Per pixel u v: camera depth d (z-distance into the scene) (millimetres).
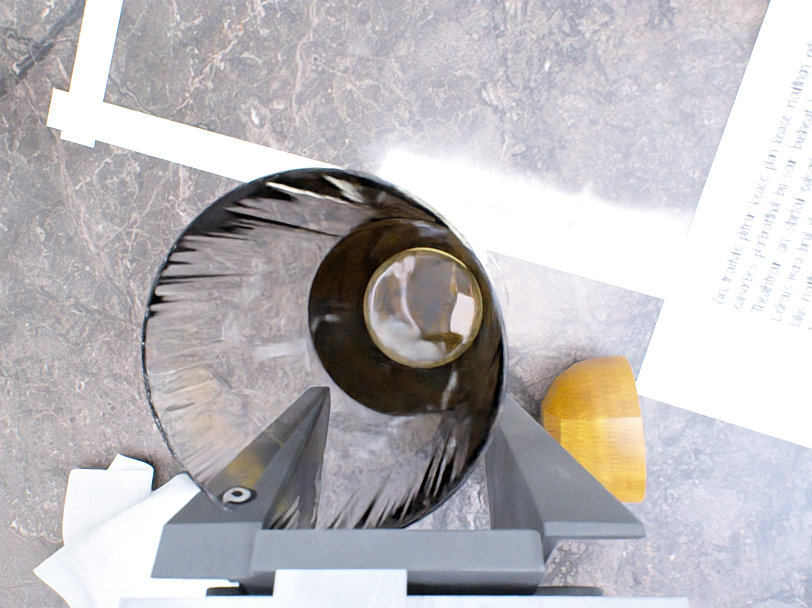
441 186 267
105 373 303
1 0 296
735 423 254
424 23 263
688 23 246
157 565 112
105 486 293
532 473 139
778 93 242
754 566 258
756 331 250
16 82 298
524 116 259
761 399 252
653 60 249
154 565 112
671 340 256
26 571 319
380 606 103
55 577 307
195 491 277
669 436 259
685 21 246
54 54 294
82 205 298
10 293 308
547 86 257
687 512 261
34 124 298
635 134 252
